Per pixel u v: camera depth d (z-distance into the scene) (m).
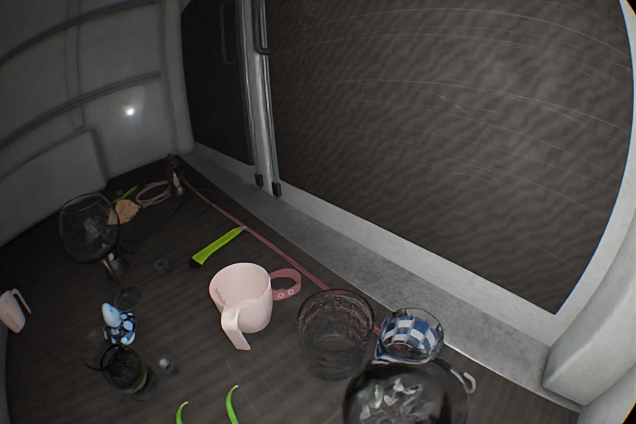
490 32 0.171
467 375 0.227
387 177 0.387
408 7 0.232
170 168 0.721
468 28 0.190
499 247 0.266
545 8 0.095
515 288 0.254
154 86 1.080
